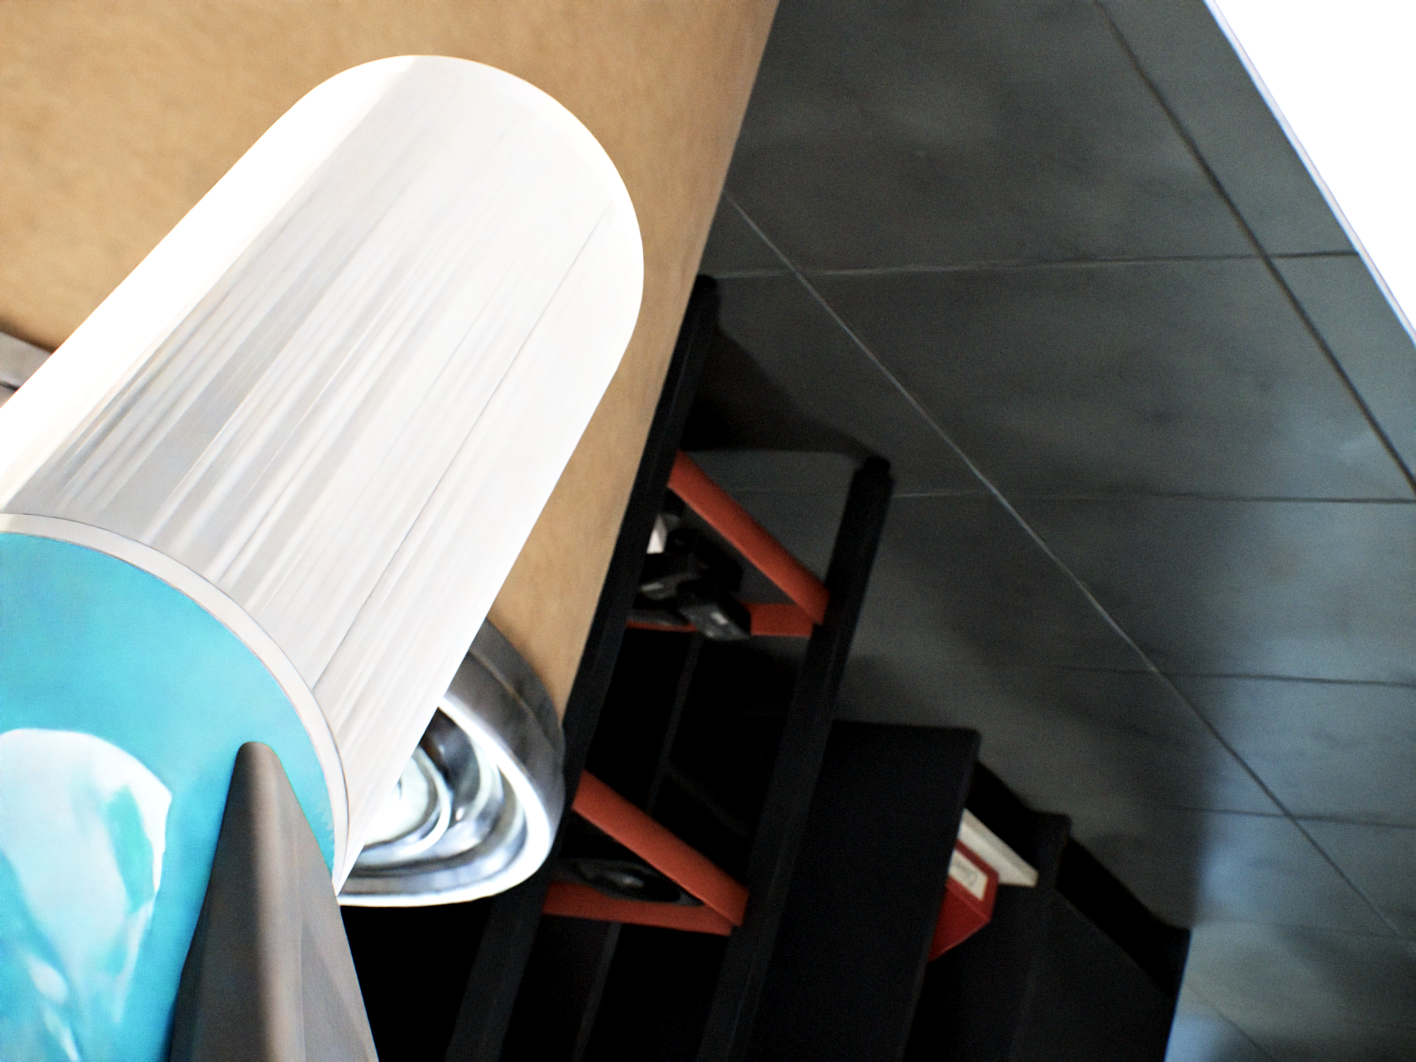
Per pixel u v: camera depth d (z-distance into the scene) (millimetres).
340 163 232
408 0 953
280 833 165
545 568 1019
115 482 182
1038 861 3852
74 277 869
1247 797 3606
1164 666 3272
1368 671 3123
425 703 200
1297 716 3303
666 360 1138
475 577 210
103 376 196
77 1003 149
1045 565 3095
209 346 200
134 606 172
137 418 190
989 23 2162
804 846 3698
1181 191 2310
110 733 162
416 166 234
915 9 2172
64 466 183
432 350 213
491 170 239
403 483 200
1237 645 3156
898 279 2581
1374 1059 4592
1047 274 2497
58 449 186
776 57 2289
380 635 190
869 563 2918
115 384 195
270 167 234
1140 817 3793
